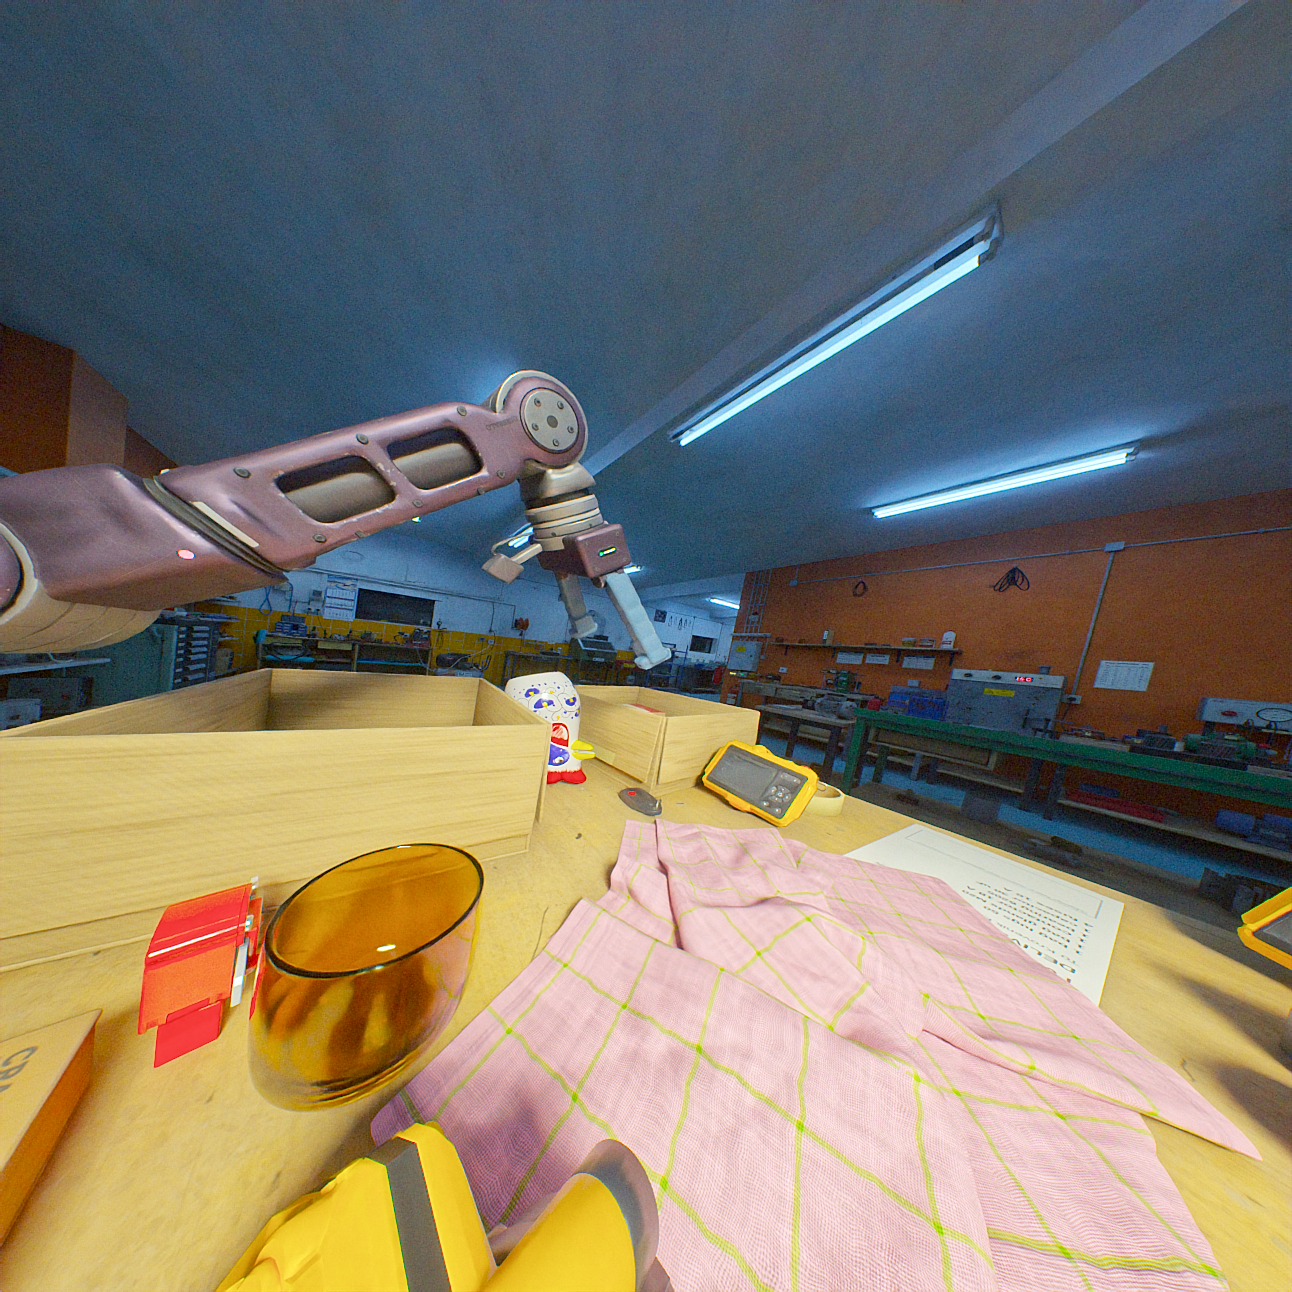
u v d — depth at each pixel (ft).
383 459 0.615
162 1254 0.302
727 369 4.941
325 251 4.287
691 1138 0.394
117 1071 0.417
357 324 5.274
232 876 0.609
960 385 5.241
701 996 0.529
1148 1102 0.463
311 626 15.104
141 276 4.865
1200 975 0.752
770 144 3.035
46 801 0.498
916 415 5.913
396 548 16.437
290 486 0.589
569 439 0.758
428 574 17.381
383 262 4.344
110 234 4.350
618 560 0.940
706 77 2.722
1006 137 2.752
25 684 5.700
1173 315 4.022
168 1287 0.288
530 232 3.867
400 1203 0.196
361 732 0.689
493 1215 0.338
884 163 3.076
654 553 15.280
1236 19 2.020
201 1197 0.334
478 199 3.624
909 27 2.427
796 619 14.497
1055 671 8.825
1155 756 3.847
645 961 0.606
